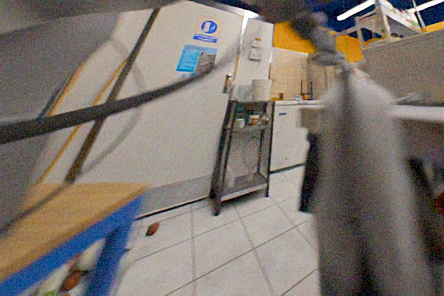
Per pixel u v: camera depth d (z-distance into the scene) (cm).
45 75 26.1
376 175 20.3
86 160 119.7
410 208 20.1
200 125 165.9
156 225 111.5
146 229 114.6
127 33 159.2
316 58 27.5
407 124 22.4
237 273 86.2
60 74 28.0
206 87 181.2
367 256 31.7
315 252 98.1
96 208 26.6
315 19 29.2
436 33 51.9
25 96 24.4
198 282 81.9
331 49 30.9
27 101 24.7
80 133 122.6
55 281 76.7
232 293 77.3
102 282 26.6
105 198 29.2
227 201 145.8
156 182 135.3
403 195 18.6
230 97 191.9
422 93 44.5
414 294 14.7
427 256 17.9
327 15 503.7
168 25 181.6
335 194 23.5
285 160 208.8
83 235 24.2
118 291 77.9
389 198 18.6
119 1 12.9
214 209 135.3
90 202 28.1
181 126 157.1
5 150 20.3
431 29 444.7
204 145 162.0
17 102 23.7
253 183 154.8
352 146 27.2
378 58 66.8
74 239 23.2
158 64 164.1
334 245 21.1
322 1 26.9
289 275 85.3
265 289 79.0
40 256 20.0
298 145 226.4
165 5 16.7
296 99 265.7
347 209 24.1
